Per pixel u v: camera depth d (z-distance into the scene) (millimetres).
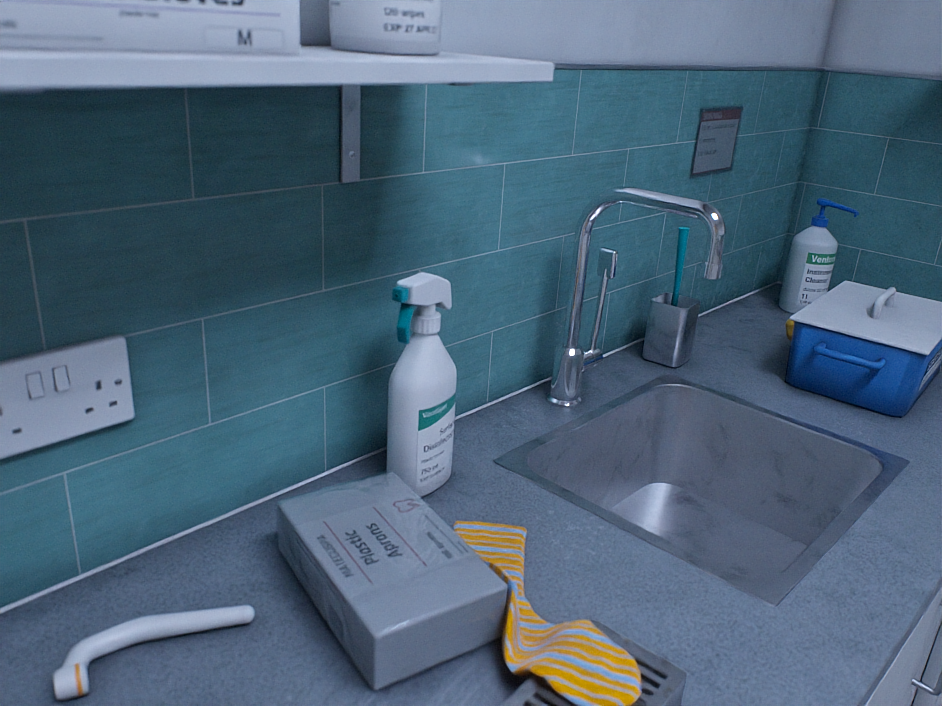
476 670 710
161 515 841
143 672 686
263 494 935
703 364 1406
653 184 1361
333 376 959
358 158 878
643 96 1258
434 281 887
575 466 1173
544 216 1166
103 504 787
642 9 1197
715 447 1300
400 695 679
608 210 1284
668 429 1339
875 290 1466
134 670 687
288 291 872
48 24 478
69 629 727
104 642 691
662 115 1315
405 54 700
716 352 1464
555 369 1206
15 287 666
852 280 1794
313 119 828
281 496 947
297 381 920
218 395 847
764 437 1239
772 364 1425
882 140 1684
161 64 490
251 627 743
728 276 1699
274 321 870
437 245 1020
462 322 1103
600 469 1230
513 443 1100
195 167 750
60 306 698
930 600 867
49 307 692
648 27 1223
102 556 804
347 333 954
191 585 792
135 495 810
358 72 597
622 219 1323
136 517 819
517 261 1152
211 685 677
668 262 1485
